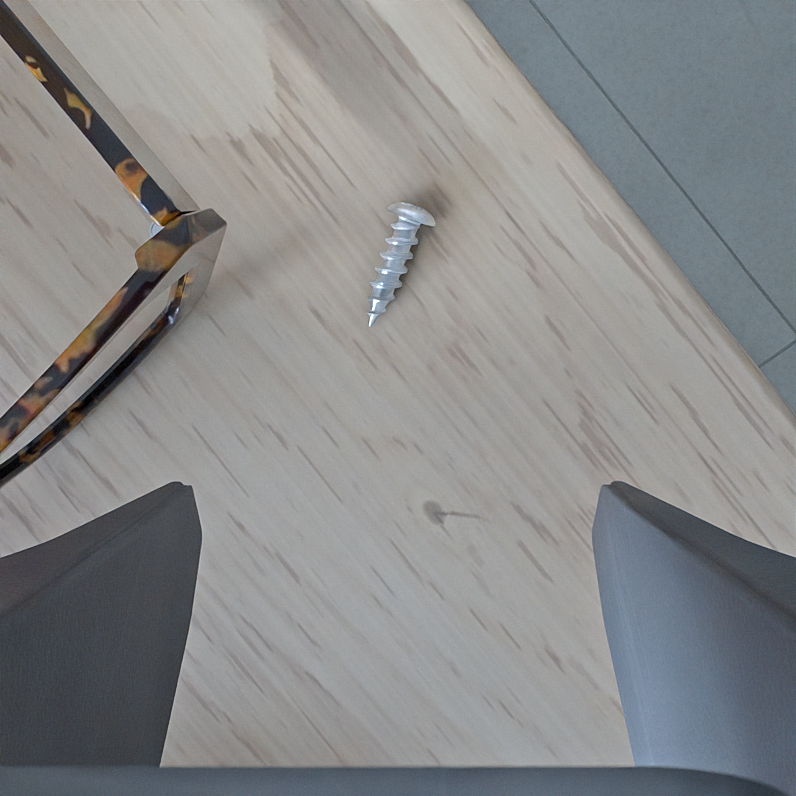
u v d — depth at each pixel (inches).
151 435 7.45
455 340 7.16
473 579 7.28
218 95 7.21
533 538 7.21
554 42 42.03
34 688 3.47
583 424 7.11
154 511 4.94
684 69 41.57
